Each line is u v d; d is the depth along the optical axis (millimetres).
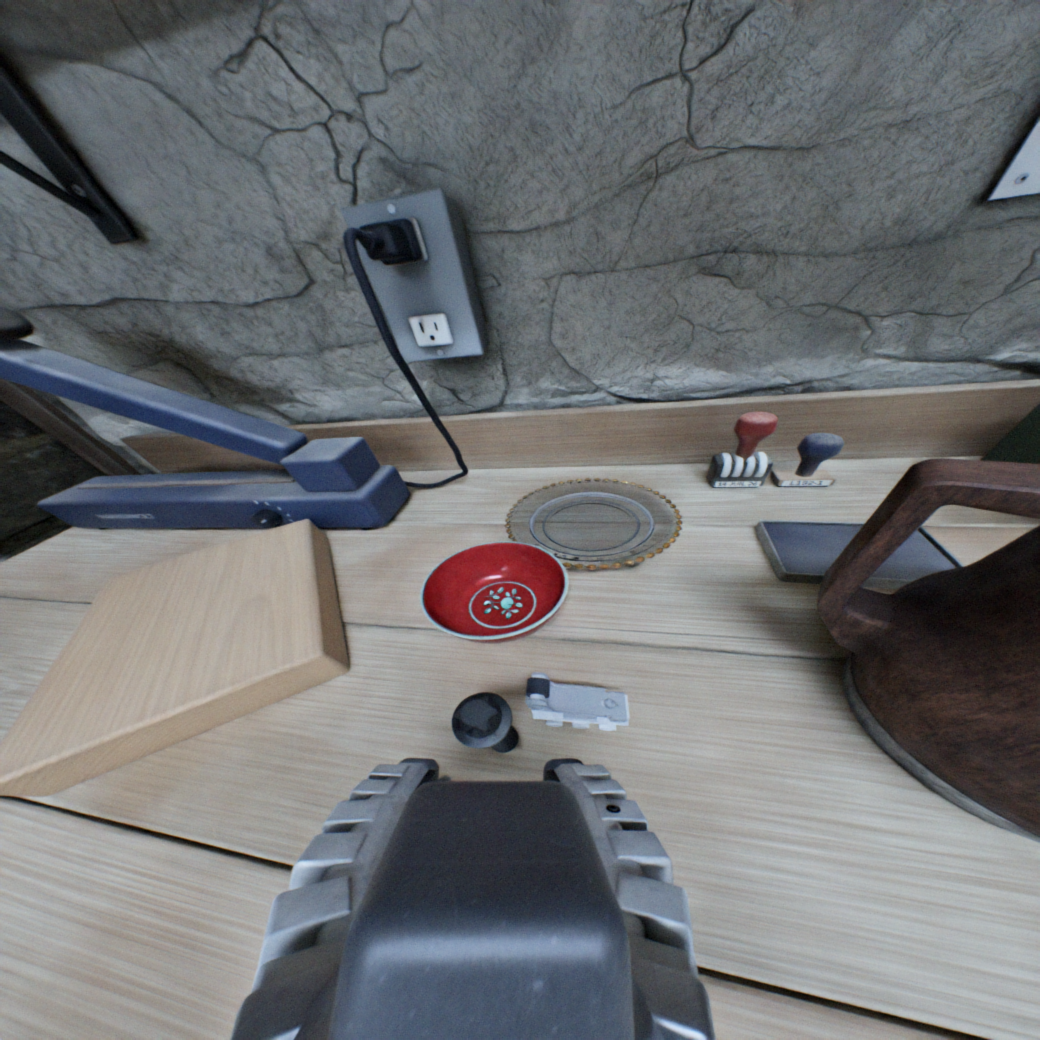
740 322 320
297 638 229
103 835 182
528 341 364
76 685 219
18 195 322
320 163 280
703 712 196
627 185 263
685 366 356
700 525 325
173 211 313
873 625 152
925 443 358
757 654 224
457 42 222
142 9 235
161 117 270
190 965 142
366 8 217
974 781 128
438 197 249
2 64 260
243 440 320
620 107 233
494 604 265
